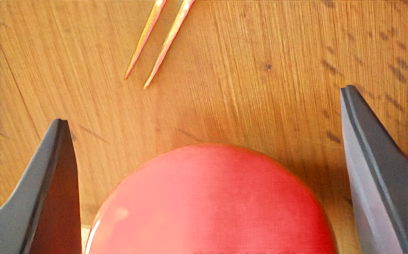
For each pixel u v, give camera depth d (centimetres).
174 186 33.0
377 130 18.5
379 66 33.0
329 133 36.0
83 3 34.0
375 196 17.3
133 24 34.2
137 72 35.9
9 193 43.5
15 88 38.1
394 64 32.8
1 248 16.8
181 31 33.9
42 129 39.6
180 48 34.5
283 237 32.4
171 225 32.1
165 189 33.0
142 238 32.4
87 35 35.1
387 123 34.9
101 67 36.2
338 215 39.4
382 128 18.6
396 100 34.0
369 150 18.0
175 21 33.4
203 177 33.1
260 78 34.7
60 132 20.0
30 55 36.5
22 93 38.3
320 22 32.2
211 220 32.0
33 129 39.8
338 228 40.0
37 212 17.7
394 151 17.9
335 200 38.7
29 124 39.6
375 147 18.1
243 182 33.0
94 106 37.9
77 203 20.6
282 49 33.4
